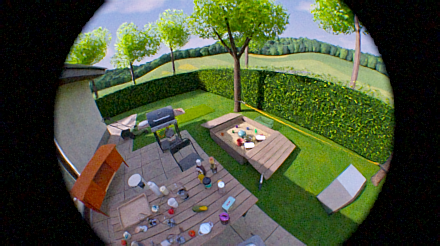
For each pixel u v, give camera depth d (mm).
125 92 5074
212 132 2709
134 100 5618
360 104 1418
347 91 1655
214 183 1076
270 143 2207
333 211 862
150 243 472
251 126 3096
